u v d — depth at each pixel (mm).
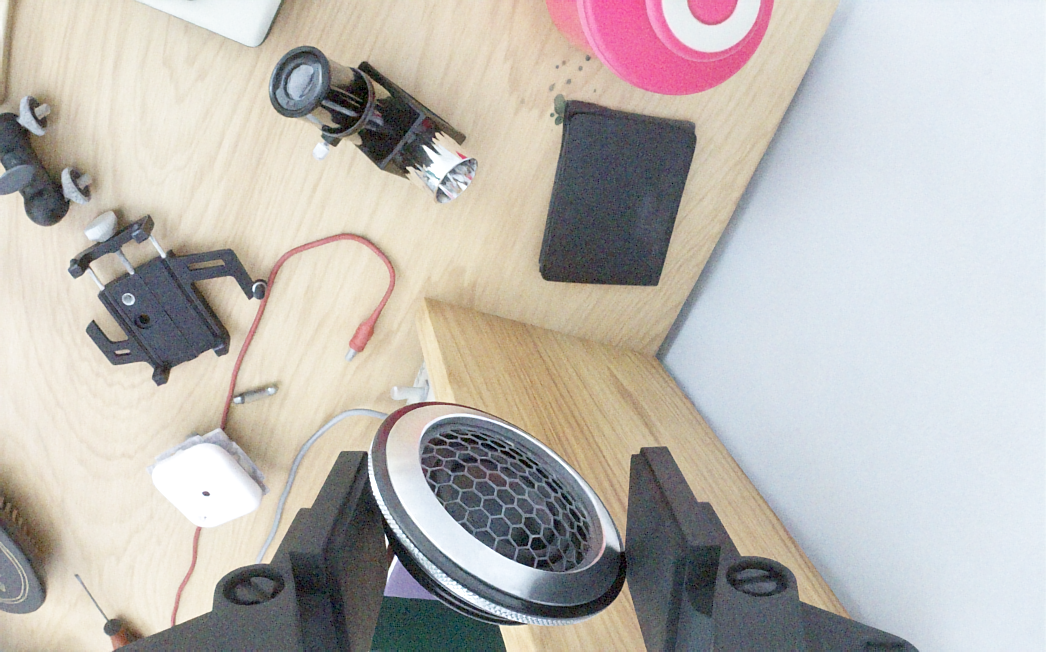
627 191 407
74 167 318
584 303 459
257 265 381
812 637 84
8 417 378
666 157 402
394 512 111
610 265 432
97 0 279
